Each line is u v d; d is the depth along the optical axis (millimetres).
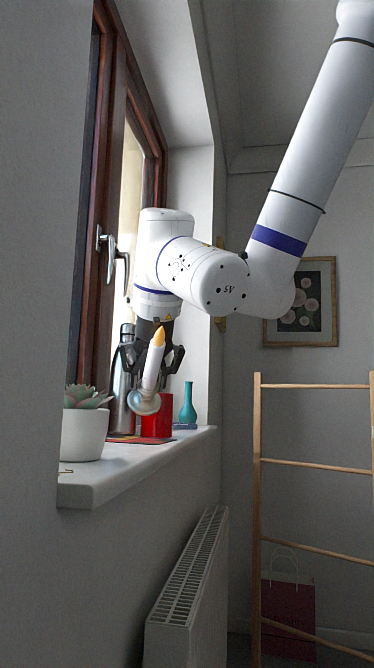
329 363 2130
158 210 763
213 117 1735
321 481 2055
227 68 1735
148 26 1216
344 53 656
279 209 722
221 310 662
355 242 2196
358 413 2071
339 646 1382
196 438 1082
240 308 746
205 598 801
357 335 2126
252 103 1952
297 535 2038
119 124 1187
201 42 1393
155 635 642
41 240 399
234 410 2178
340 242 2210
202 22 1413
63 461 566
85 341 1000
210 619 895
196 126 1652
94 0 1037
